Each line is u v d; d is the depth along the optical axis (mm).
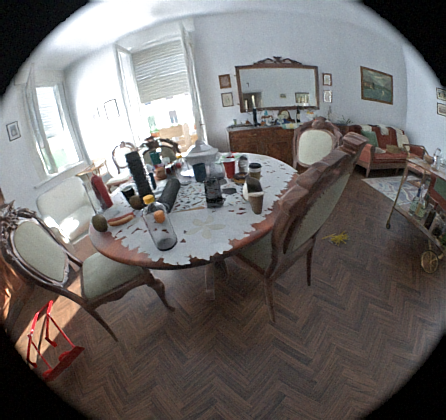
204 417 501
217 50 2128
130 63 2070
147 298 1205
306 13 1629
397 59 1750
